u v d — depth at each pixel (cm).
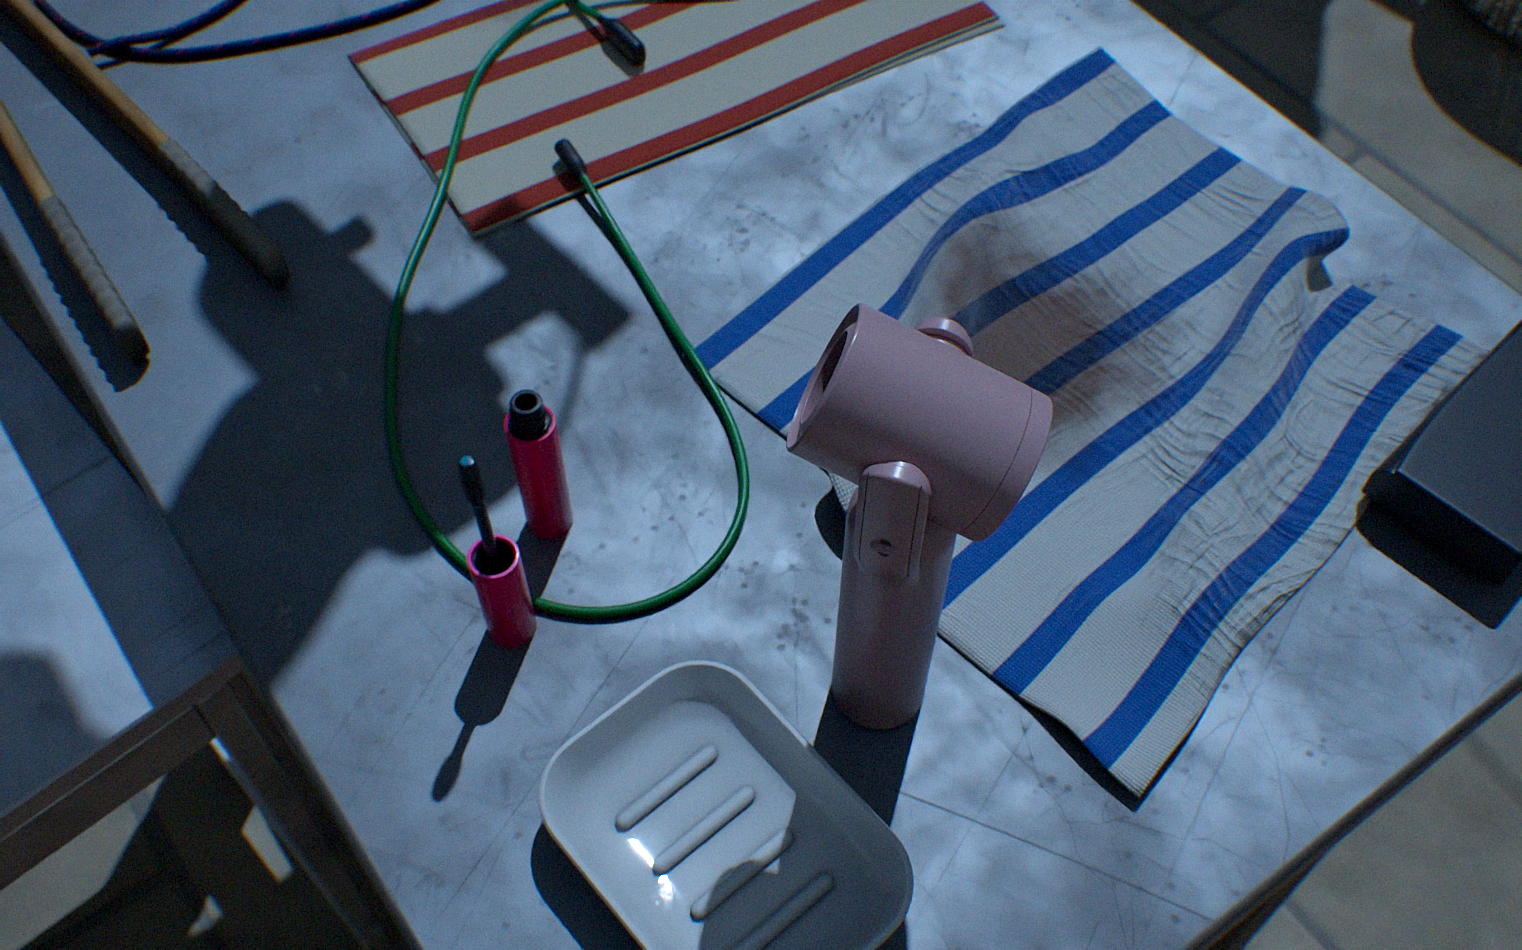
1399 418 63.4
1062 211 70.3
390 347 65.3
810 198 71.0
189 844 138.2
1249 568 58.7
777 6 78.6
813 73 75.6
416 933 51.2
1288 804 53.8
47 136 73.4
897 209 70.3
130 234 69.7
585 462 62.4
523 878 52.3
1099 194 70.8
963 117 74.1
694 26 77.7
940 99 74.8
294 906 134.9
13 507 71.5
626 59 76.3
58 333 66.4
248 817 139.7
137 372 65.1
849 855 52.0
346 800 54.0
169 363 65.4
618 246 69.2
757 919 50.9
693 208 70.6
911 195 70.8
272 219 70.2
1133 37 77.5
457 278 68.1
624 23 77.9
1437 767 142.4
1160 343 65.8
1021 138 72.0
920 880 52.3
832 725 55.6
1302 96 195.8
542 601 58.1
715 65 76.0
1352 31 202.8
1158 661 56.5
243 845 138.1
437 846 53.0
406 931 51.3
